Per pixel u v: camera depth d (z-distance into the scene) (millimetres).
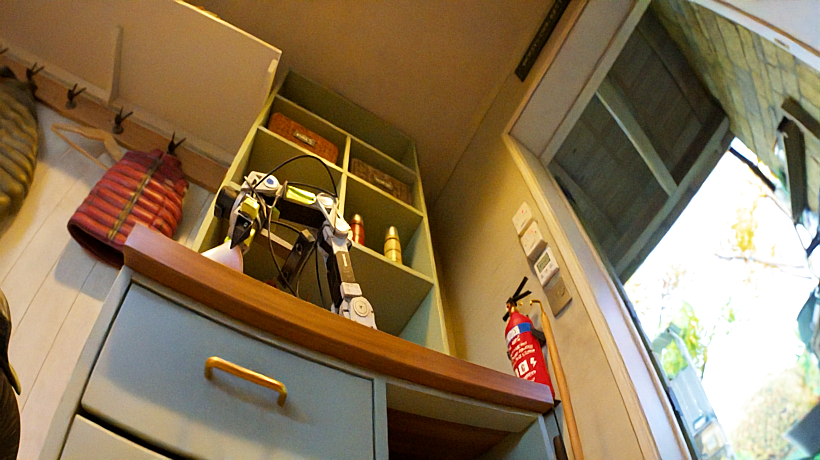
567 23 1308
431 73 1759
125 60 1068
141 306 331
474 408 560
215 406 326
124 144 1046
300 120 1425
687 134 2258
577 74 1413
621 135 2466
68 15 890
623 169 2509
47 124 850
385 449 416
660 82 2179
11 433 231
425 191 2176
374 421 437
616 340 819
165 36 1059
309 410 392
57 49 947
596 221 2839
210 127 1305
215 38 1107
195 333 359
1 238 567
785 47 583
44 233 682
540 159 1641
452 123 1930
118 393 263
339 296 714
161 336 329
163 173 1018
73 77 1022
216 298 384
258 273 1097
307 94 1666
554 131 1579
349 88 1770
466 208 1779
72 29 927
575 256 1032
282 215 795
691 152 2153
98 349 270
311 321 438
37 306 581
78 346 621
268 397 371
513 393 578
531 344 1004
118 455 231
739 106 1588
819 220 1020
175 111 1237
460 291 1618
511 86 1670
